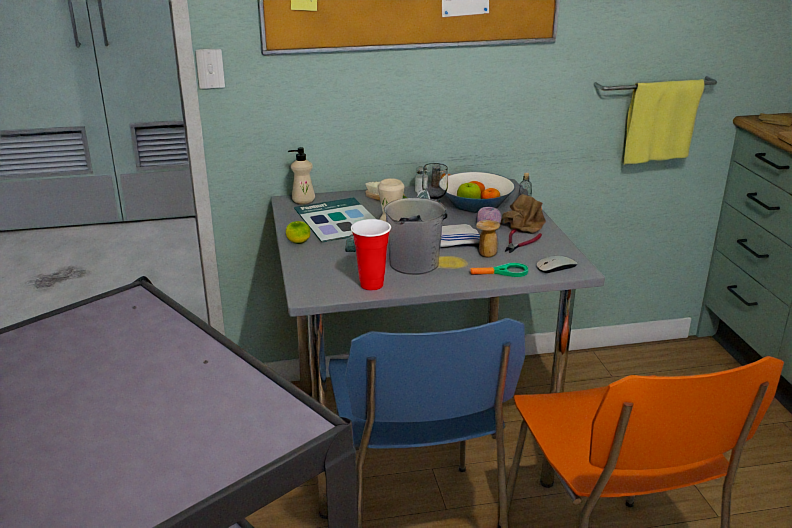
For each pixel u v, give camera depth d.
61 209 4.149
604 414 1.600
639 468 1.697
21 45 3.768
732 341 3.124
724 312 3.020
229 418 1.066
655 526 2.312
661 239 2.997
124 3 3.770
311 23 2.402
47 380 1.146
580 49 2.608
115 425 1.054
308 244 2.276
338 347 2.943
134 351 1.213
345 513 1.095
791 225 2.602
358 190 2.642
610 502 2.398
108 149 4.058
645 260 3.025
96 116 3.975
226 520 0.947
